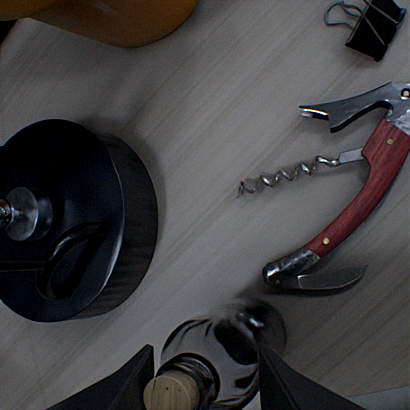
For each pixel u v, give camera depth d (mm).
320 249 186
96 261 203
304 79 206
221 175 218
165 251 227
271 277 193
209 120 223
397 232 185
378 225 189
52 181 216
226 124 219
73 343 245
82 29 197
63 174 214
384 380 182
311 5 207
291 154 206
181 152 227
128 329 232
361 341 187
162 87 235
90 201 206
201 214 221
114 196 201
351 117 195
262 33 215
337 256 195
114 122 244
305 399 92
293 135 206
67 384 245
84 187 208
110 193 202
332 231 185
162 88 234
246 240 211
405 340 180
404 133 175
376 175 179
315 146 202
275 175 204
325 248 186
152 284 228
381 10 182
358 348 188
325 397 92
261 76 214
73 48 262
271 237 207
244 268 210
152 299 227
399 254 184
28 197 200
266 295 206
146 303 229
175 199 227
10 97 280
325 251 186
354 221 182
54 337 250
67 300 208
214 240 217
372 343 186
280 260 193
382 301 186
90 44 257
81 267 206
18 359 261
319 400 91
